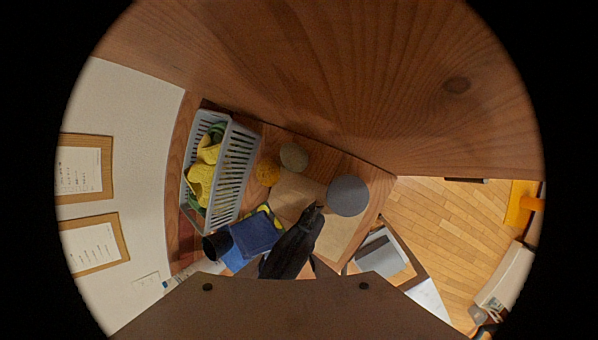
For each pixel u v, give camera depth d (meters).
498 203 0.503
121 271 0.183
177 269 0.402
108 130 0.118
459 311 0.580
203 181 0.286
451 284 0.679
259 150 0.358
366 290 0.061
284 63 0.064
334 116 0.119
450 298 0.661
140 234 0.249
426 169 0.117
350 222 0.276
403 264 0.631
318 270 0.119
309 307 0.052
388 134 0.097
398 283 0.895
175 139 0.266
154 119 0.206
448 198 0.737
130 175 0.196
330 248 0.295
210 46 0.057
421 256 0.825
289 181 0.324
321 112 0.123
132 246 0.225
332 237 0.292
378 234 0.777
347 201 0.240
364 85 0.056
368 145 0.157
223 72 0.098
